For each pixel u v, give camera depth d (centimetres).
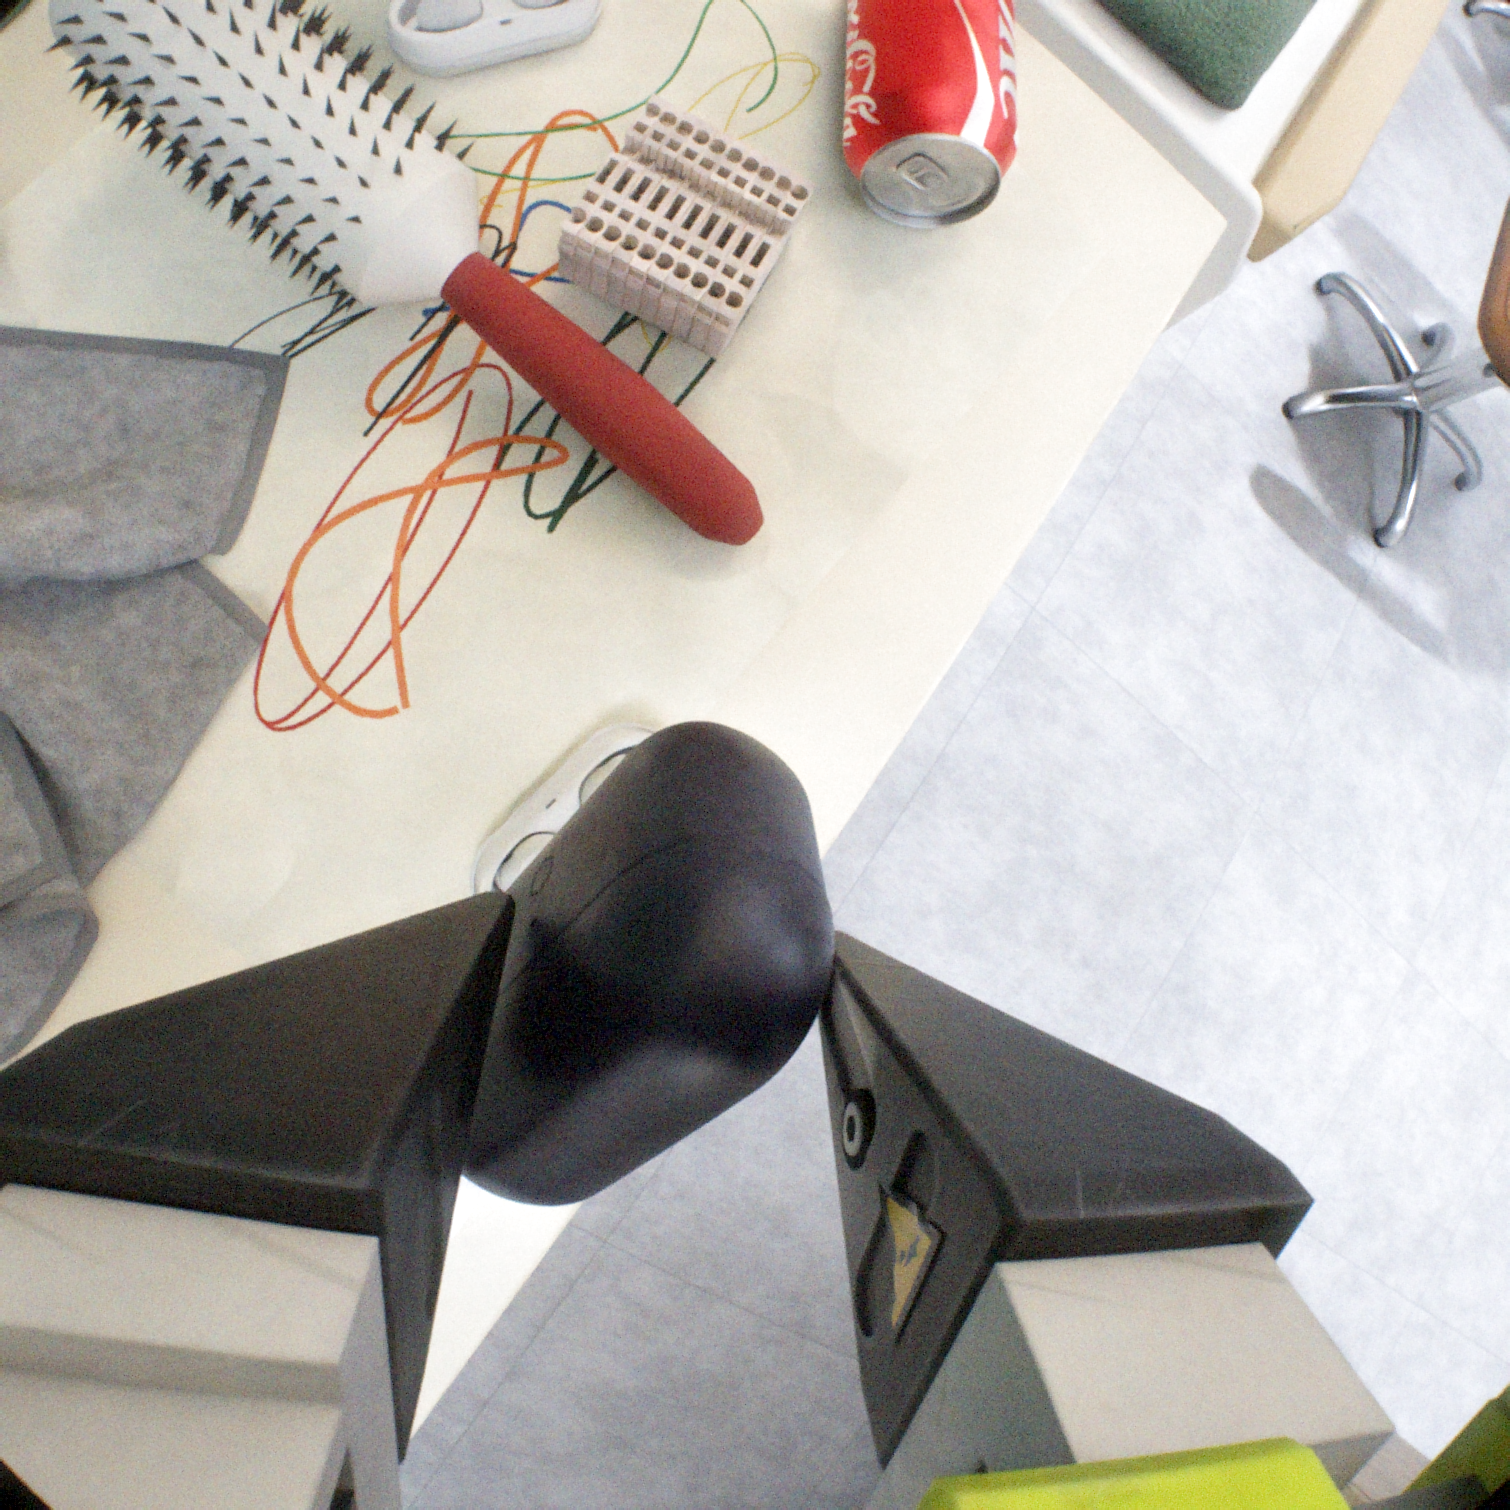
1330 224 150.0
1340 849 147.1
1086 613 133.2
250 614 23.5
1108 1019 134.0
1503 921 160.4
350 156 18.9
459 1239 25.3
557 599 26.3
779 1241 120.4
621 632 26.8
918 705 29.2
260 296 24.0
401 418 25.1
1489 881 159.0
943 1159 5.9
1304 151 38.8
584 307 26.5
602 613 26.6
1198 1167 5.5
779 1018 7.7
